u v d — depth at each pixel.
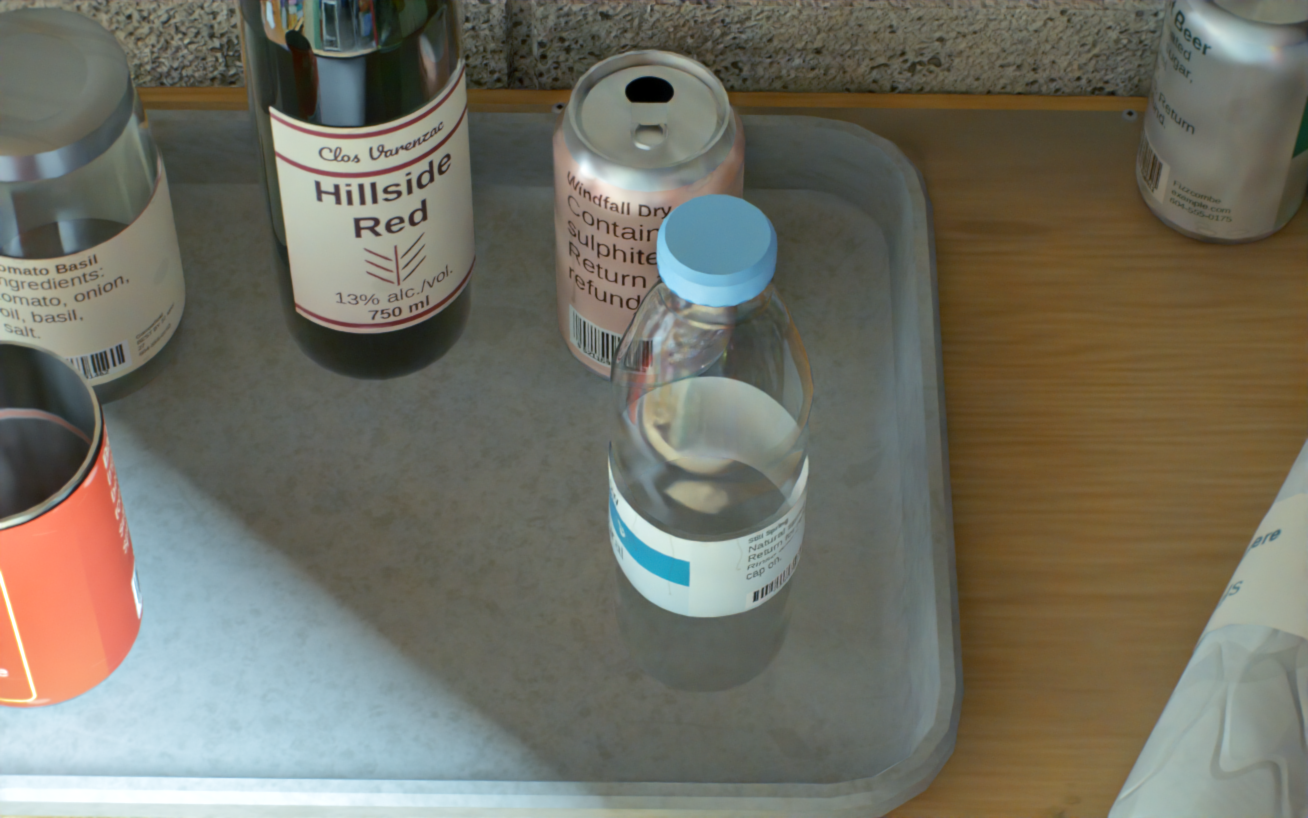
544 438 1.103
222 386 1.116
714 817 0.977
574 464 1.096
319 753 1.023
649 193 1.023
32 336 1.069
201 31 1.190
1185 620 1.062
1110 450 1.106
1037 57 1.201
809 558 1.073
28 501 1.055
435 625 1.054
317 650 1.047
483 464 1.096
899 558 1.066
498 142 1.150
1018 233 1.168
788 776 1.020
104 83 1.018
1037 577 1.072
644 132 1.031
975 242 1.165
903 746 1.021
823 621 1.057
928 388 1.072
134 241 1.052
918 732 1.011
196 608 1.057
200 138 1.149
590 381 1.119
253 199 1.165
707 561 0.961
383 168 1.019
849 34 1.191
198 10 1.181
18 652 0.998
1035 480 1.098
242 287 1.144
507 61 1.204
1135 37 1.192
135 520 1.079
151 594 1.061
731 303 0.885
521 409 1.111
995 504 1.091
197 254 1.153
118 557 1.003
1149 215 1.174
